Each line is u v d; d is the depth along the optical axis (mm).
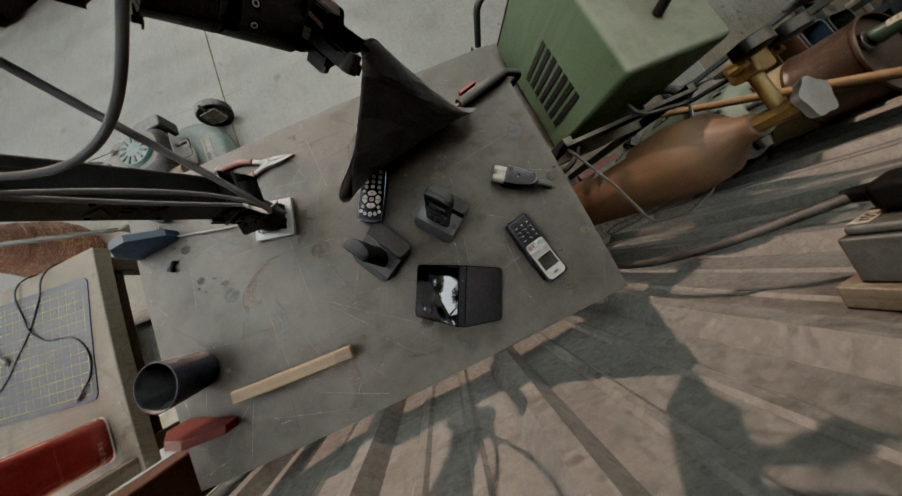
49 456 404
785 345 260
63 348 532
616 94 523
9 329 537
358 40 277
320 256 495
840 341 220
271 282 485
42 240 951
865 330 209
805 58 958
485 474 294
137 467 488
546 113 731
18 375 519
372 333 470
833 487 149
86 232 1055
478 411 434
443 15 1621
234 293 481
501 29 761
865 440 159
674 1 483
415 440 431
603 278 489
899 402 170
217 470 427
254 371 457
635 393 313
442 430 426
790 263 410
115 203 233
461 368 460
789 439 188
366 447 421
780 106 369
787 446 185
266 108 1502
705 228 814
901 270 228
